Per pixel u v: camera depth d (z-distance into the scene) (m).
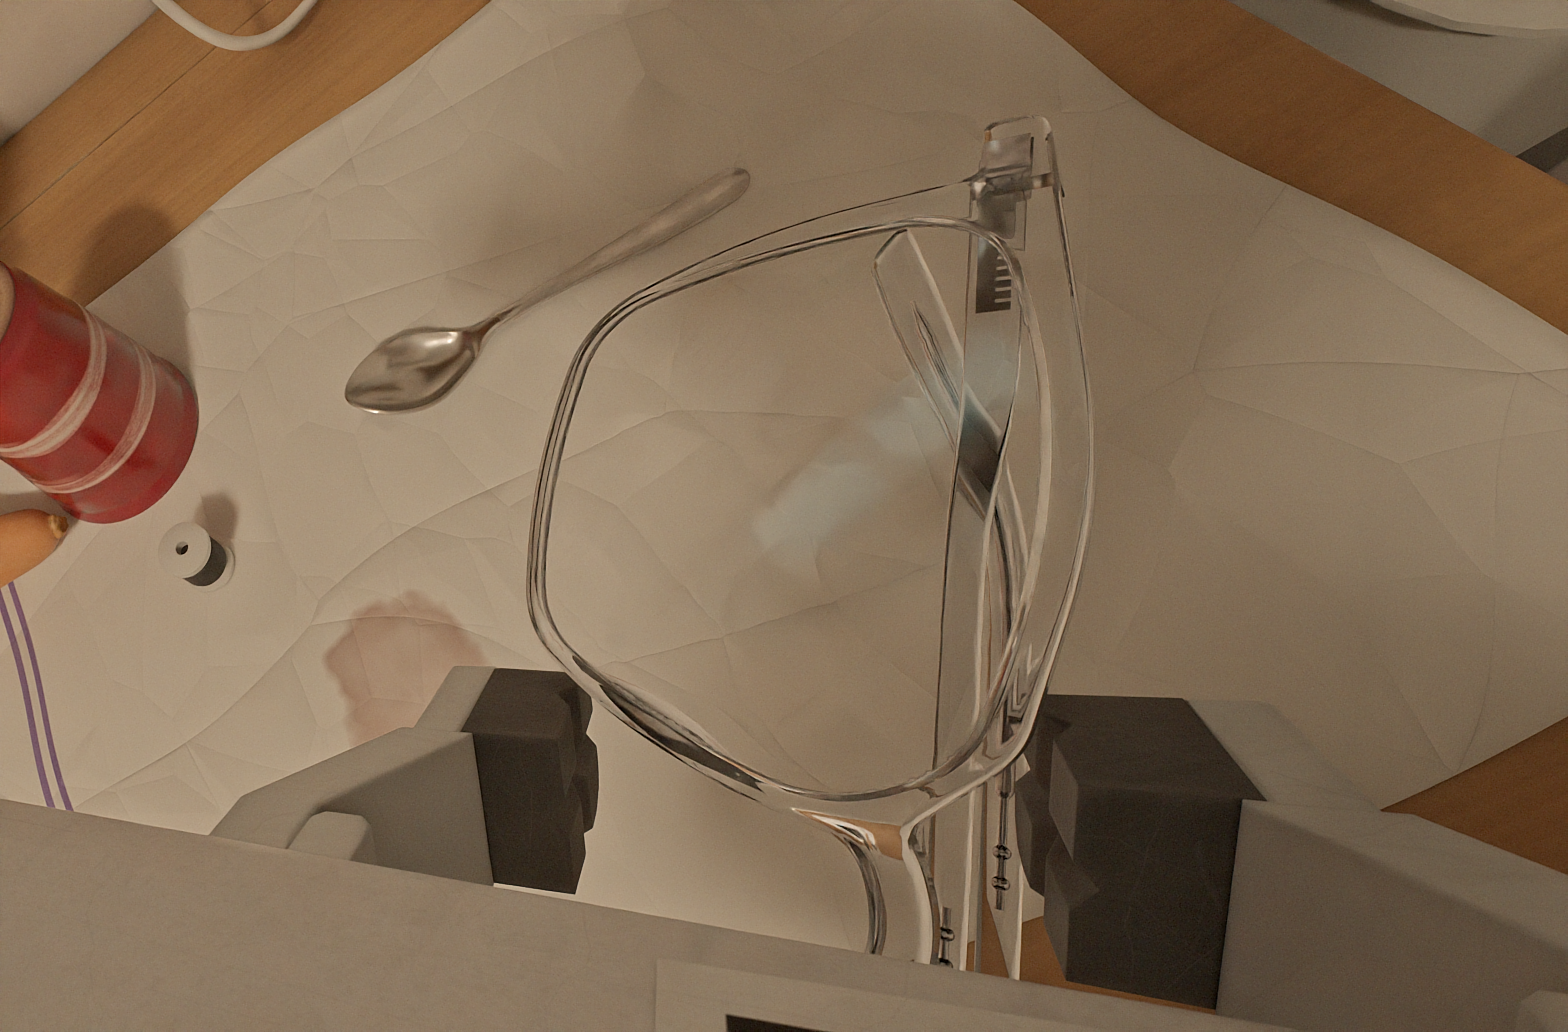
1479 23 0.324
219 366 0.473
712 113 0.391
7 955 0.055
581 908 0.050
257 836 0.075
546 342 0.395
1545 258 0.263
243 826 0.076
